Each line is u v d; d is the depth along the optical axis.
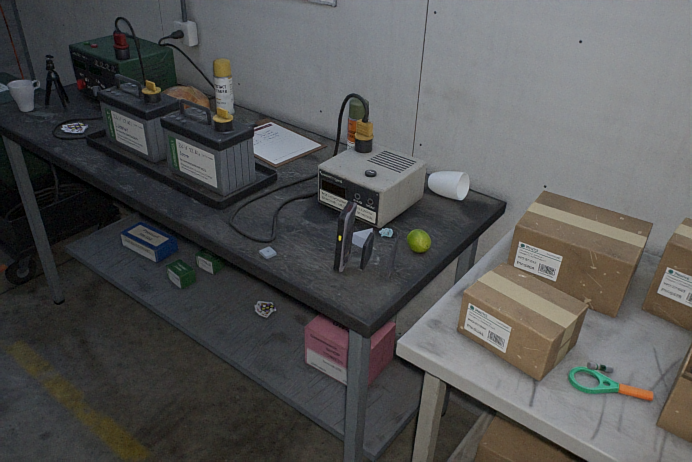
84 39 2.826
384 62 1.819
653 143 1.434
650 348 1.248
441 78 1.720
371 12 1.772
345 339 1.957
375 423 1.886
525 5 1.485
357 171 1.598
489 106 1.662
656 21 1.322
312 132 2.113
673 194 1.455
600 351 1.237
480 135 1.719
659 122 1.406
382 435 1.849
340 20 1.855
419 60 1.739
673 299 1.291
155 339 2.523
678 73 1.338
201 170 1.724
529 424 1.111
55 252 3.021
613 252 1.276
